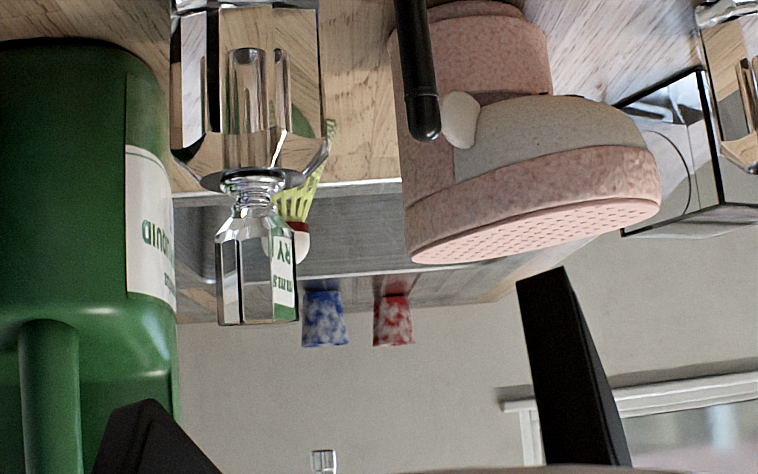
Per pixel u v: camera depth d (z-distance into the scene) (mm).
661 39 366
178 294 1089
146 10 302
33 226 295
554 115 272
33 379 287
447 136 288
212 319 1448
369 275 1043
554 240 319
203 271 988
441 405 1513
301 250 437
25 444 286
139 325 318
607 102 453
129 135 322
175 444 74
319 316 1182
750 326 1565
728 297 1575
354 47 356
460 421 1508
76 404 295
